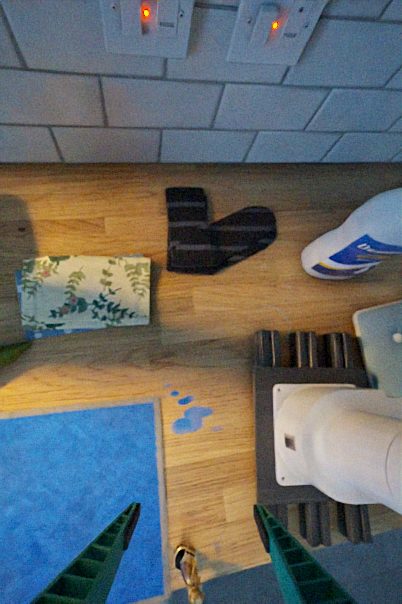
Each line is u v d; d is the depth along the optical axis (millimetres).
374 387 480
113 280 450
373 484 270
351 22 332
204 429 437
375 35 349
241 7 292
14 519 374
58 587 108
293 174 558
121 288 450
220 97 400
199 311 472
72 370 422
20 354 407
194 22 308
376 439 276
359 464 285
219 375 457
